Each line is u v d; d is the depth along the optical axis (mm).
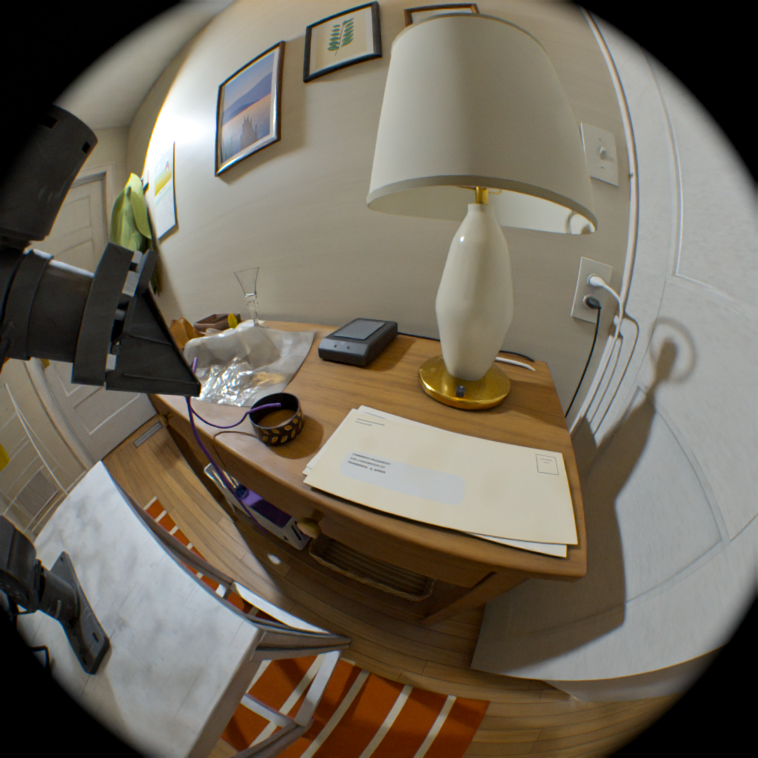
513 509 166
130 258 70
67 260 531
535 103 67
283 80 244
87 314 54
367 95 252
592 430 361
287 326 585
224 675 79
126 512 192
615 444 284
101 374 65
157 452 1210
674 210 88
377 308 525
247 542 827
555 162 92
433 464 214
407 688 372
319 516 263
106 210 624
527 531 147
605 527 242
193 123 354
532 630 284
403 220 398
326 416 286
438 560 217
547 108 68
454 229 371
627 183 160
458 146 107
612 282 276
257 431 239
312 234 486
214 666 84
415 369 375
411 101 104
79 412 867
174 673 59
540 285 354
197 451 1065
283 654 158
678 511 105
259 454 234
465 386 298
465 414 281
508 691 290
